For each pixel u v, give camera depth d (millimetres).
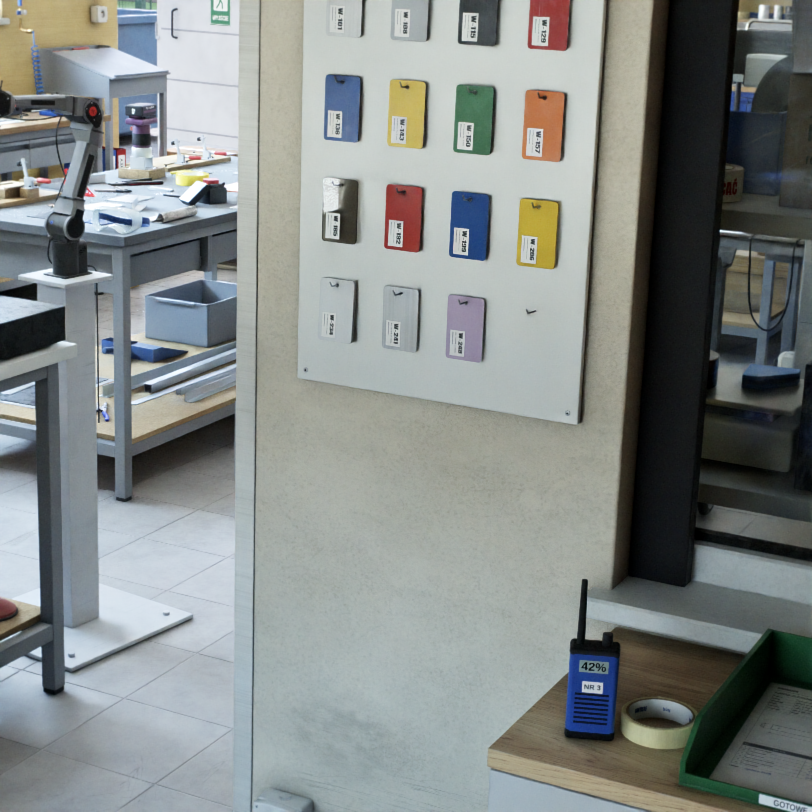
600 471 2314
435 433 2420
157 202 5795
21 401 5750
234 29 11704
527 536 2388
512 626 2432
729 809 1865
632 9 2150
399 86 2299
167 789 3625
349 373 2448
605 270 2245
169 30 12078
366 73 2328
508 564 2412
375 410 2458
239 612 2654
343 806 2644
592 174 2210
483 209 2282
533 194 2254
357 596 2544
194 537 5121
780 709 2102
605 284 2250
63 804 3549
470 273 2323
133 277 5371
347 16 2311
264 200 2466
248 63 2427
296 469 2545
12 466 5728
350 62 2336
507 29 2219
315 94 2372
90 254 5327
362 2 2298
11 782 3632
